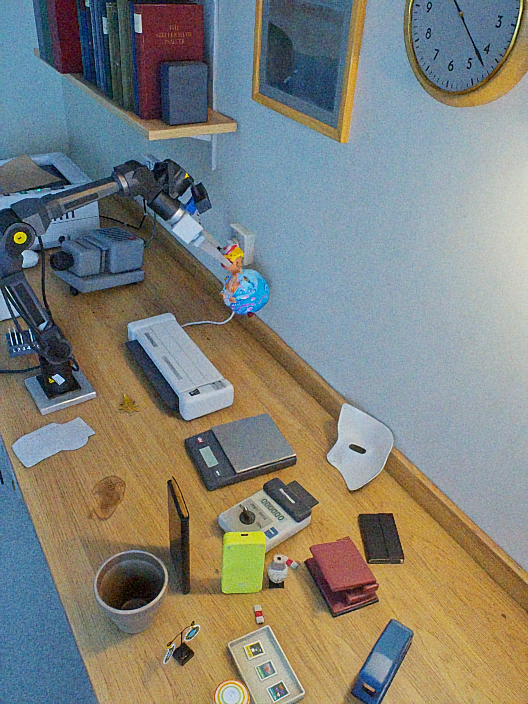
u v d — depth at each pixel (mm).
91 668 939
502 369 995
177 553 1027
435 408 1158
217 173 1673
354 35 1063
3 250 1171
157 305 1803
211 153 1647
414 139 1031
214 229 1779
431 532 1190
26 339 1242
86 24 1636
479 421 1068
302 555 1129
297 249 1427
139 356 1539
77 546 1114
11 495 2152
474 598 1079
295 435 1389
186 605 1033
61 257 1712
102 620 1003
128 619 920
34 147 2812
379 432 1305
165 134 1411
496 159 903
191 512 1193
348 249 1262
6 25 2508
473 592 1088
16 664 1681
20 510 2102
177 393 1403
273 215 1480
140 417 1405
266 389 1517
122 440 1341
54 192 1952
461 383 1082
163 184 1325
